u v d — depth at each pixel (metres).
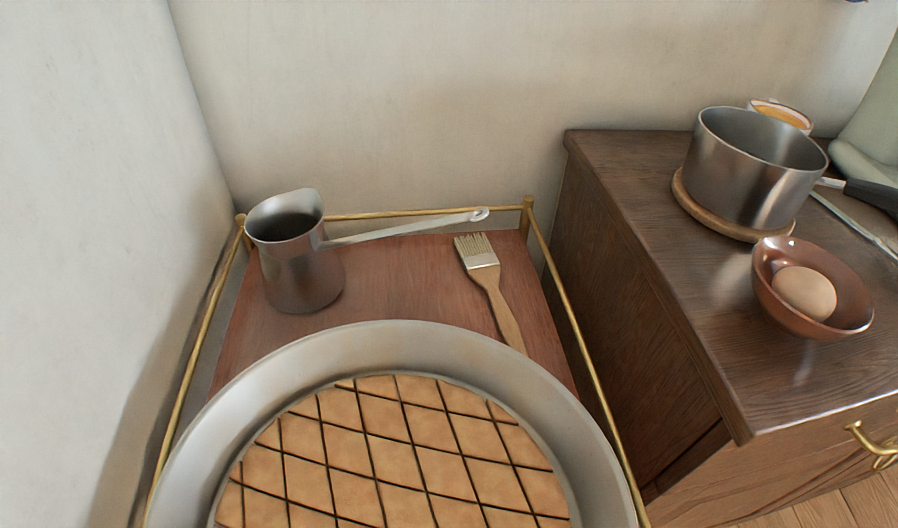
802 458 0.391
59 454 0.244
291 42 0.468
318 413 0.364
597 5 0.459
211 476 0.319
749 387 0.266
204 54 0.463
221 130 0.536
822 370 0.269
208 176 0.536
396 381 0.387
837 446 0.394
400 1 0.447
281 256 0.423
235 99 0.509
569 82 0.529
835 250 0.373
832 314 0.289
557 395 0.339
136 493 0.323
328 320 0.464
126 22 0.343
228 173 0.583
